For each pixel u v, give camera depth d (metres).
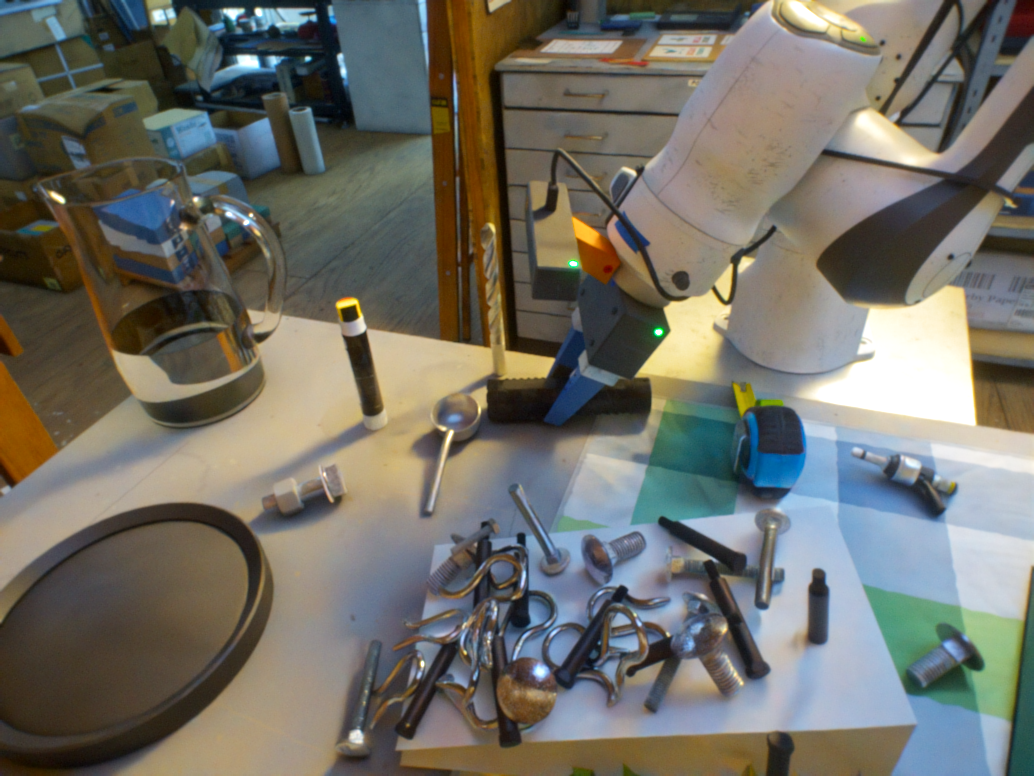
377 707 0.391
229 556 0.465
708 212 0.423
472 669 0.344
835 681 0.321
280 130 3.640
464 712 0.350
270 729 0.384
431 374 0.649
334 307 2.566
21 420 1.155
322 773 0.364
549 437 0.568
